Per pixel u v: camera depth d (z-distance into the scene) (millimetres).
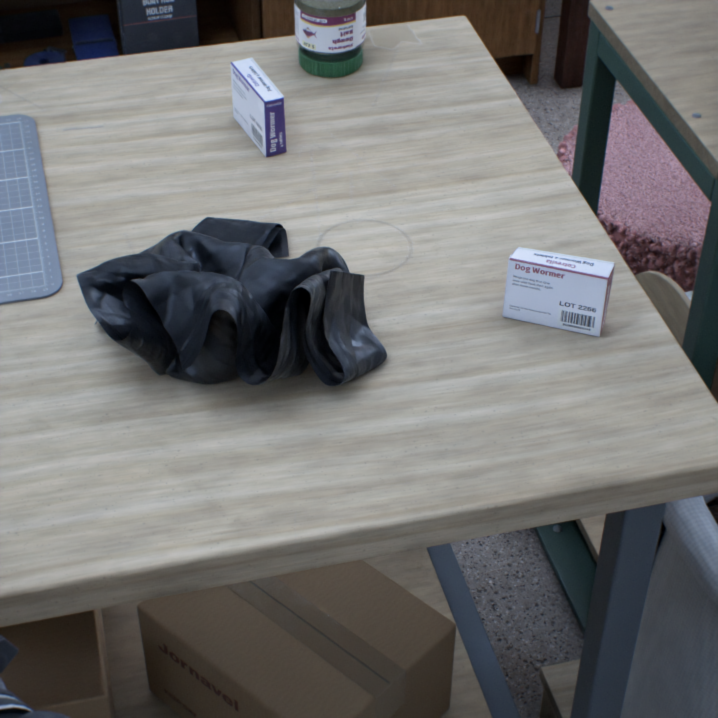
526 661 2009
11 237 1296
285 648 1579
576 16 3040
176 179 1371
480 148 1413
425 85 1501
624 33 1626
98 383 1155
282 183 1367
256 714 1550
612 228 2233
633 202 2269
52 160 1394
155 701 1717
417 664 1574
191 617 1610
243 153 1405
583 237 1304
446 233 1308
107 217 1325
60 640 1779
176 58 1541
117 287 1135
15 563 1015
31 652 1765
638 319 1218
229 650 1577
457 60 1540
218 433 1113
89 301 1108
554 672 1834
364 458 1094
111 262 1135
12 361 1175
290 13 2892
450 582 1875
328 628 1599
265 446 1103
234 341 1130
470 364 1174
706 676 1452
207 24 3163
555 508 1079
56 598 1009
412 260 1278
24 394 1145
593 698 1337
